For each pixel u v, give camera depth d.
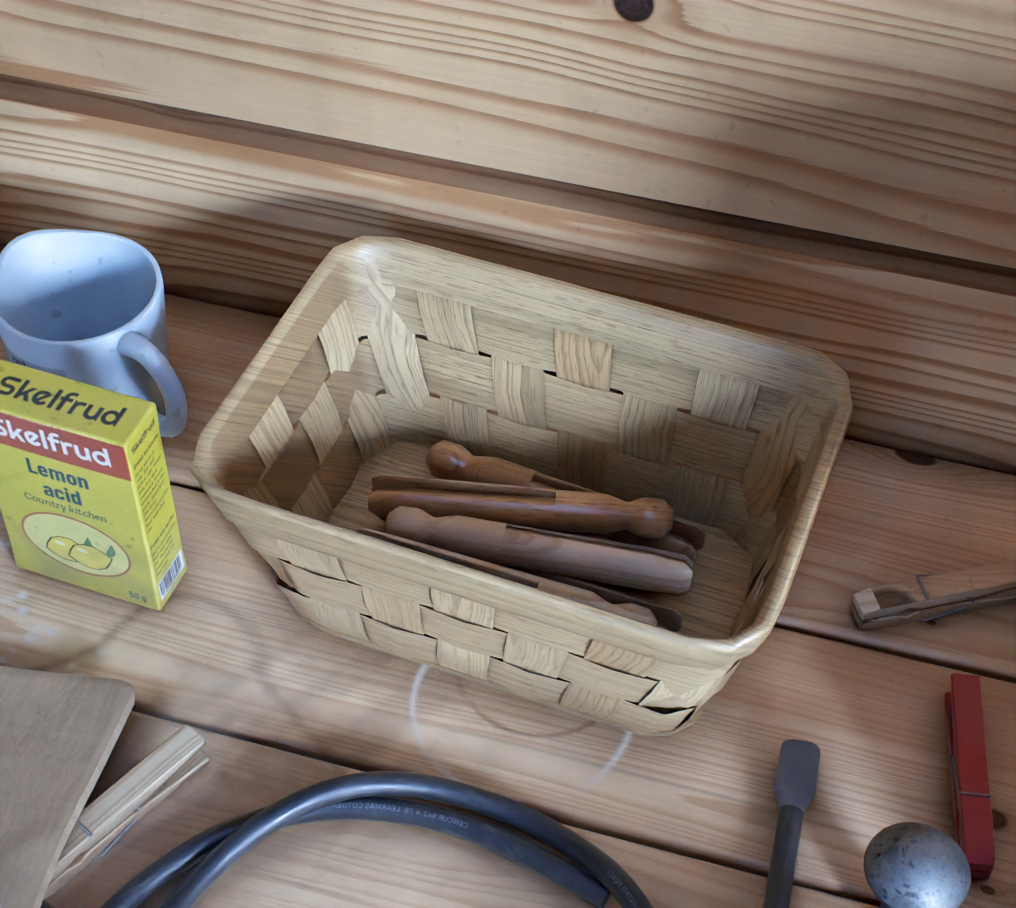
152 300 0.646
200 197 0.706
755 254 0.645
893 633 0.628
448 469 0.658
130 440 0.569
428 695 0.608
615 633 0.529
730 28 0.582
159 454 0.593
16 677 0.600
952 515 0.666
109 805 0.562
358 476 0.671
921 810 0.579
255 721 0.600
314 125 0.662
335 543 0.550
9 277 0.665
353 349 0.655
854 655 0.621
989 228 0.608
